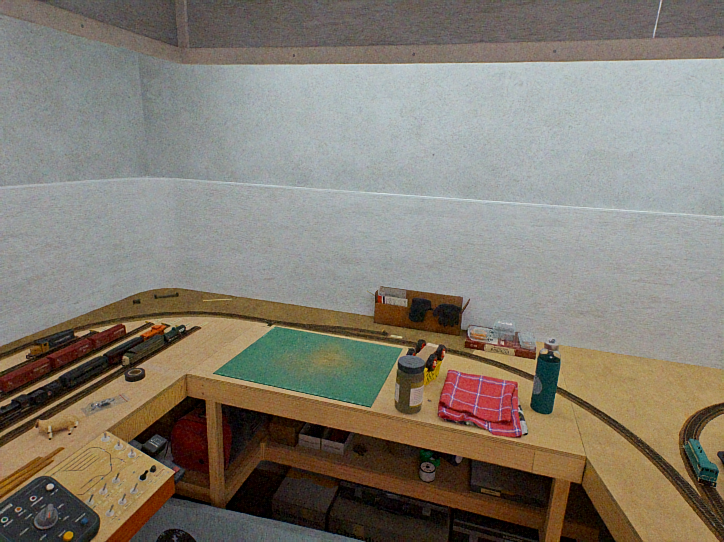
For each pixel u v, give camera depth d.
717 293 1.704
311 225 2.109
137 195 2.222
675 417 1.423
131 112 2.175
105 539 1.001
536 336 1.936
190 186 2.245
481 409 1.390
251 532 1.516
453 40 1.055
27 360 1.582
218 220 2.247
